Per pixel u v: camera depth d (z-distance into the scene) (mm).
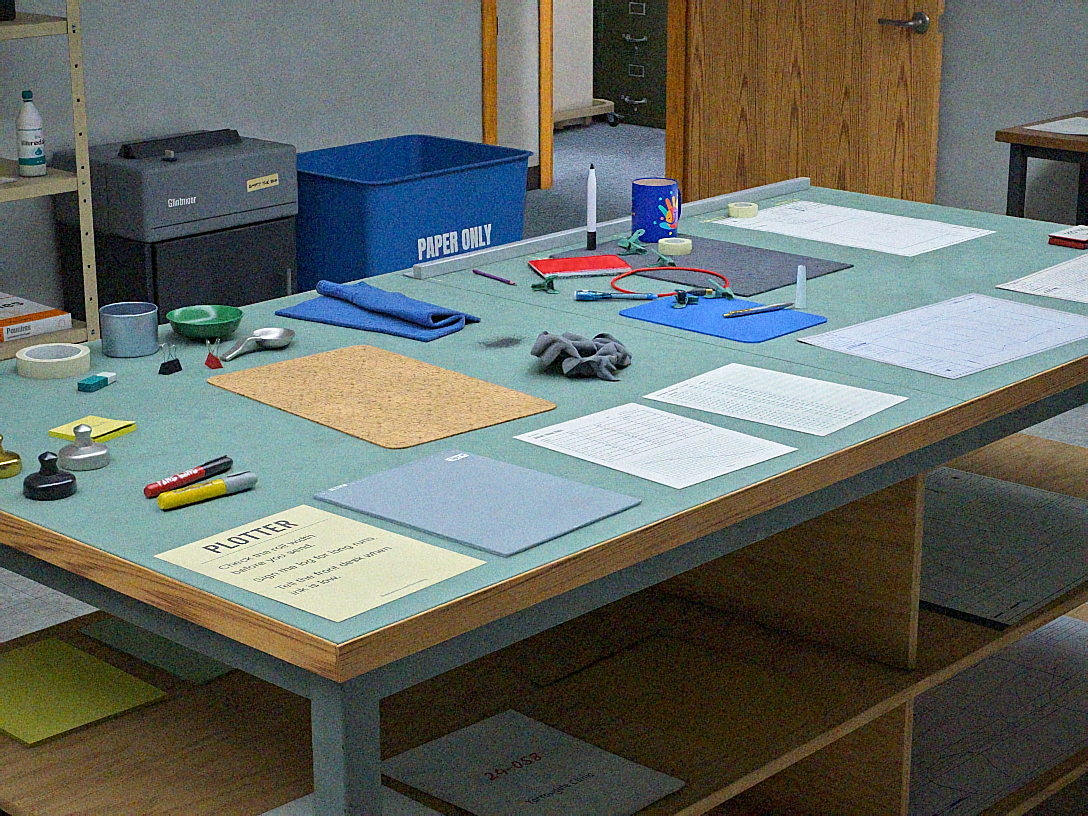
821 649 3000
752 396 2796
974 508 3572
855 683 2888
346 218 5450
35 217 5256
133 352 2985
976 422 2803
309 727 2757
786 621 3056
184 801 2559
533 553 2236
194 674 2908
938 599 3179
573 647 3008
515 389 2833
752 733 2728
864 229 3821
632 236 3660
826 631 3009
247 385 2844
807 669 2933
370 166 5945
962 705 3529
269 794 2576
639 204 3687
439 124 6223
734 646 3011
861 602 2955
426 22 6105
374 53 5981
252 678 2907
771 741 2713
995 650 3037
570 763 2636
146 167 5002
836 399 2781
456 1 6177
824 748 3058
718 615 3122
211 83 5578
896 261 3572
